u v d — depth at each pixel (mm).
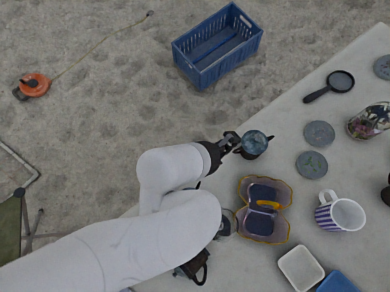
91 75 1833
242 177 840
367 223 794
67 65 1859
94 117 1734
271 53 1870
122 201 1560
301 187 828
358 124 822
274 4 2000
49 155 1655
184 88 1794
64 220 1532
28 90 1759
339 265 760
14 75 1834
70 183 1598
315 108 912
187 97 1773
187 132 1693
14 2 2010
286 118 902
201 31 1772
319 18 1951
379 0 1971
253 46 1779
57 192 1582
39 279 239
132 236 310
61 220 1532
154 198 424
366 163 850
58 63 1864
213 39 1893
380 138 875
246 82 1802
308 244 776
